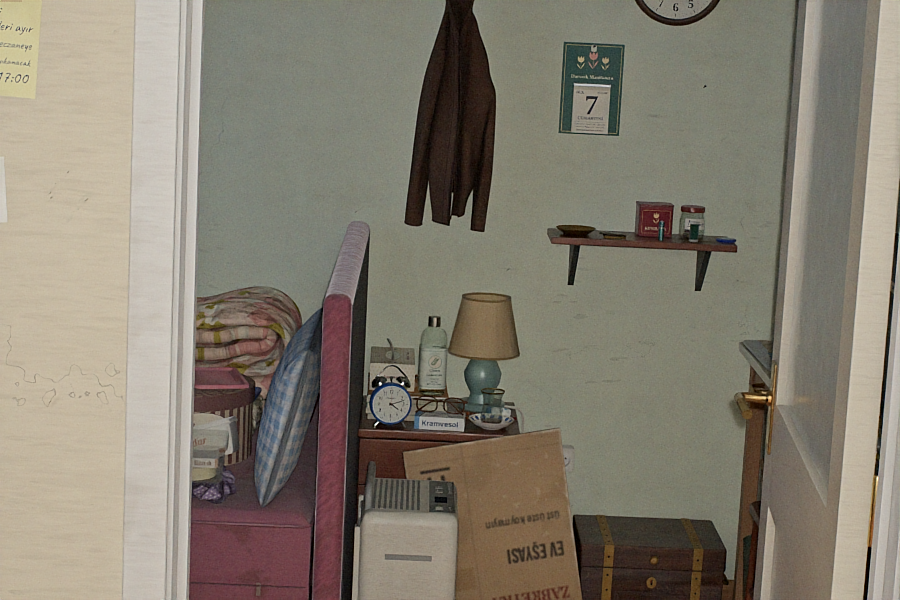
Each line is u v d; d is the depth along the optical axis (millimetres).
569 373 5413
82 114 2269
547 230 5331
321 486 4168
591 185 5328
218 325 5045
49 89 2264
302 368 4166
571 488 5466
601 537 5228
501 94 5286
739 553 5421
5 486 2341
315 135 5300
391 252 5354
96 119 2271
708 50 5270
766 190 5333
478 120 5169
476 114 5159
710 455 5454
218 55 5263
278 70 5271
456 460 4969
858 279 2440
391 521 4276
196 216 2340
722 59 5275
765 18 5257
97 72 2262
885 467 2396
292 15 5247
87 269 2299
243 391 4579
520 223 5343
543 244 5353
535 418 5433
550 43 5264
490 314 5193
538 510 5012
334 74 5274
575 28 5258
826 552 2571
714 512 5481
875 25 2412
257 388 4996
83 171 2280
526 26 5256
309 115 5291
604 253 5359
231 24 5250
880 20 2387
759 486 5469
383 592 4300
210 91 5279
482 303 5194
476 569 4990
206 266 5356
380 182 5322
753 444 5371
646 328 5394
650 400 5427
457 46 5130
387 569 4292
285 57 5265
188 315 2359
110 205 2287
